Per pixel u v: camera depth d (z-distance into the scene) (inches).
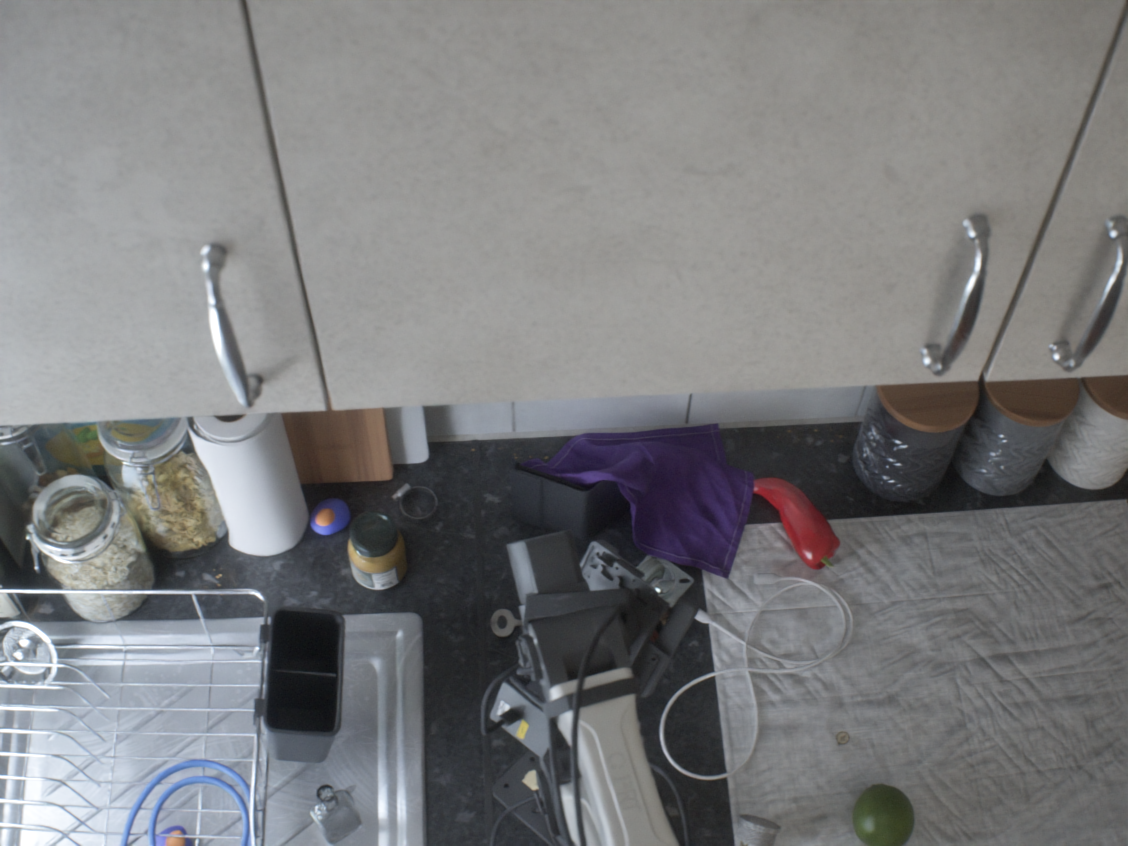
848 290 36.77
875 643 57.83
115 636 57.76
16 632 55.07
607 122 31.17
